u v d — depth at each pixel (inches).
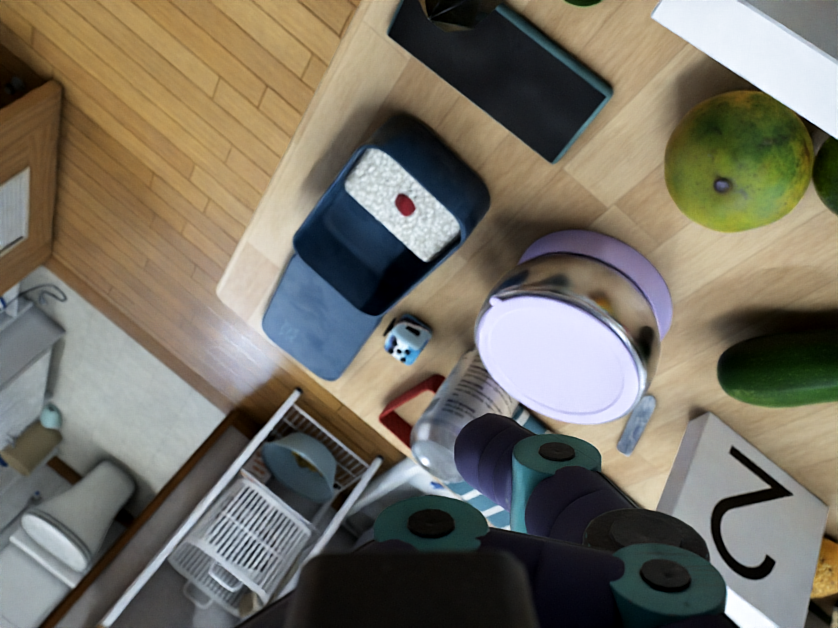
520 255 24.52
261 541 85.92
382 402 34.26
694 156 16.95
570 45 19.15
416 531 3.82
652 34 17.99
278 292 31.71
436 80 21.78
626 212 21.52
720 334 22.65
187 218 83.13
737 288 21.34
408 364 29.02
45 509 139.13
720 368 21.31
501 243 24.58
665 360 24.38
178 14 64.21
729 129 16.44
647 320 21.01
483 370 26.57
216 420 113.71
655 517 4.54
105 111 77.92
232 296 34.69
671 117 19.07
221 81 66.87
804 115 12.52
